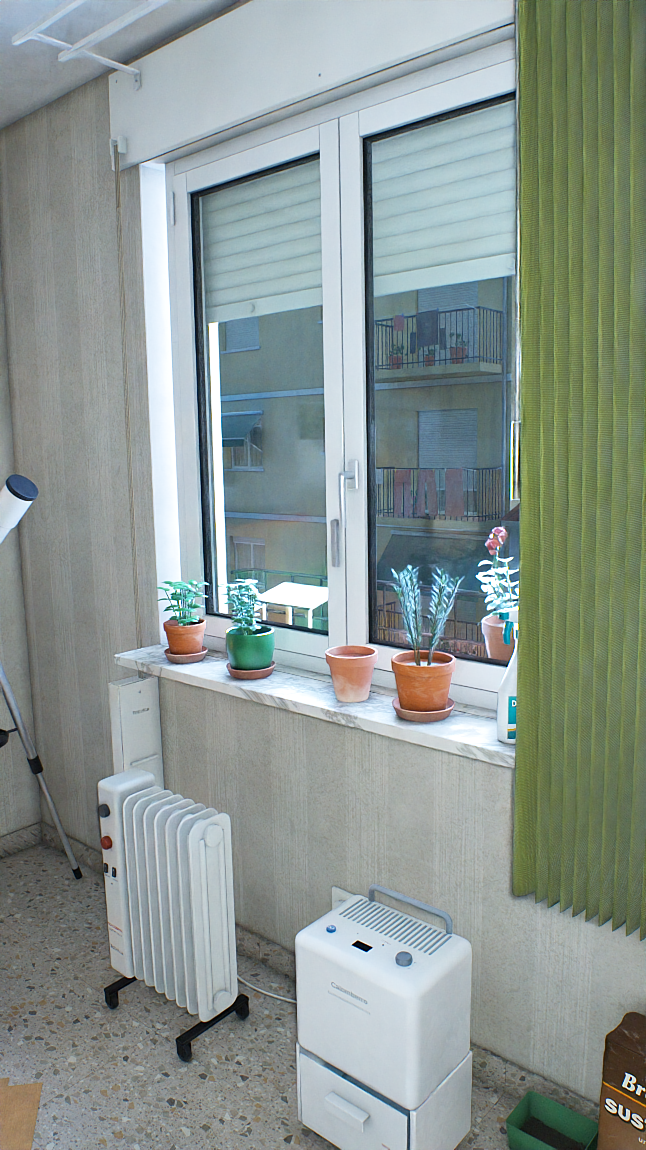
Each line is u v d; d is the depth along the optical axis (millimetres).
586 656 1238
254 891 2373
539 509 1268
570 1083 1759
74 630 2822
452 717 1790
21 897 2748
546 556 1255
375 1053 1566
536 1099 1770
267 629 2187
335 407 2003
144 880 2094
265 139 2052
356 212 1889
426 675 1734
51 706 2990
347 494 2013
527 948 1790
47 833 3114
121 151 2281
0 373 2878
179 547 2473
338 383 1988
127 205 2359
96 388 2564
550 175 1165
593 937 1682
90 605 2737
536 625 1297
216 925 2002
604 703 1245
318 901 2204
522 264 1188
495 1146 1711
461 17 1586
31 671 3054
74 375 2634
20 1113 1816
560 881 1344
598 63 1071
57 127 2537
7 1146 1721
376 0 1706
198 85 2080
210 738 2413
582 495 1187
